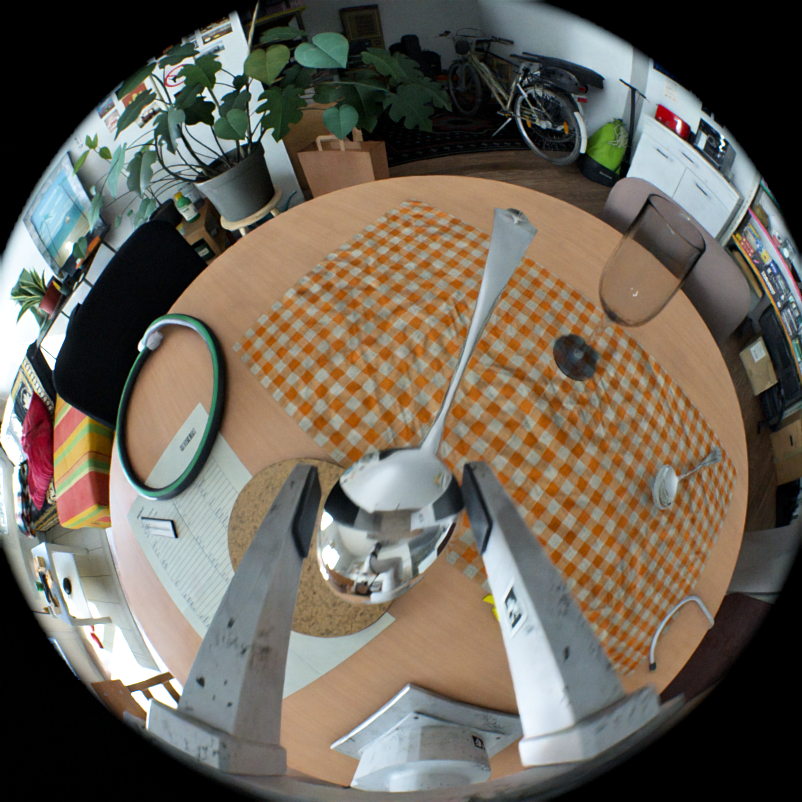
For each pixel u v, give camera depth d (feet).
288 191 4.452
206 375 1.122
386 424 0.991
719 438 0.822
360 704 0.678
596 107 3.864
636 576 0.730
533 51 3.419
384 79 5.615
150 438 1.063
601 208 4.476
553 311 1.069
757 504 2.235
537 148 5.032
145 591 0.834
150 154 1.282
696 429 0.856
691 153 1.766
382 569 0.318
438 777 0.291
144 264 1.431
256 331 1.155
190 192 3.090
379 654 0.756
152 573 0.866
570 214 1.254
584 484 0.869
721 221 2.186
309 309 1.159
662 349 0.984
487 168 4.965
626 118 3.352
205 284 1.302
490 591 0.799
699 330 0.992
